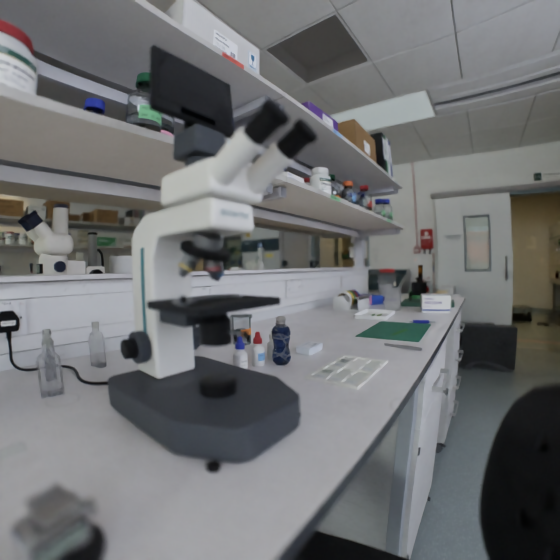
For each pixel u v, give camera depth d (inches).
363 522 34.41
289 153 14.57
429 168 160.39
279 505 9.96
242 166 13.72
